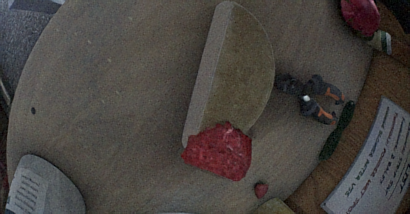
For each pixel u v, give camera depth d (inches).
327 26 8.26
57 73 4.42
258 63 5.88
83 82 4.97
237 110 6.26
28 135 4.28
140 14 4.96
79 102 5.11
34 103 4.19
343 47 9.72
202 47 6.12
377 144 9.34
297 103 9.11
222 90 5.69
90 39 4.59
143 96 5.97
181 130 6.97
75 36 4.31
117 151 6.27
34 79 3.95
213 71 5.40
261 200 11.79
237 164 5.11
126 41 5.12
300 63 8.19
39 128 4.54
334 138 12.11
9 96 19.67
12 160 3.69
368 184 7.87
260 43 5.64
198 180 8.32
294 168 11.87
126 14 4.78
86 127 5.49
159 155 7.01
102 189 6.56
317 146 12.35
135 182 7.06
